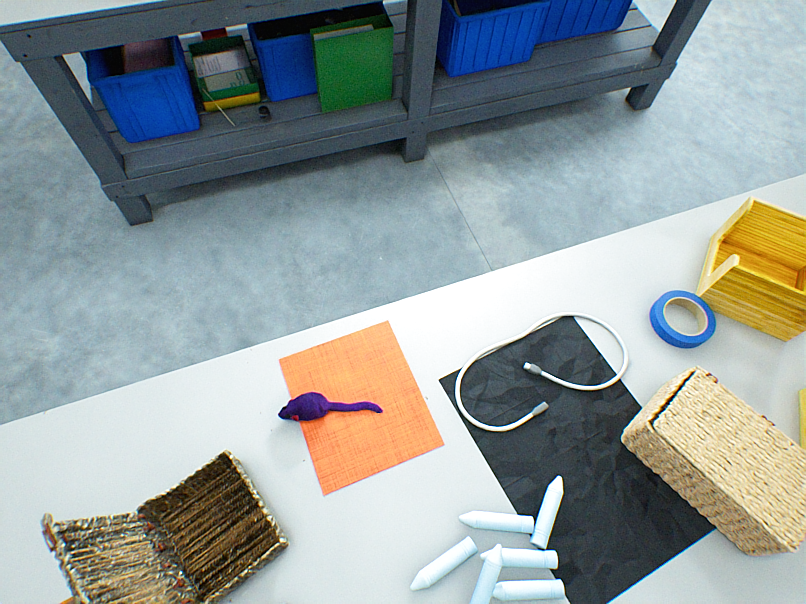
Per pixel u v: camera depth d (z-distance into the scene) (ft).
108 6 4.662
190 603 2.349
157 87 5.918
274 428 2.945
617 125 8.234
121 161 6.268
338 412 2.994
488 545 2.698
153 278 6.655
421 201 7.387
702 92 8.665
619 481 2.871
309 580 2.596
